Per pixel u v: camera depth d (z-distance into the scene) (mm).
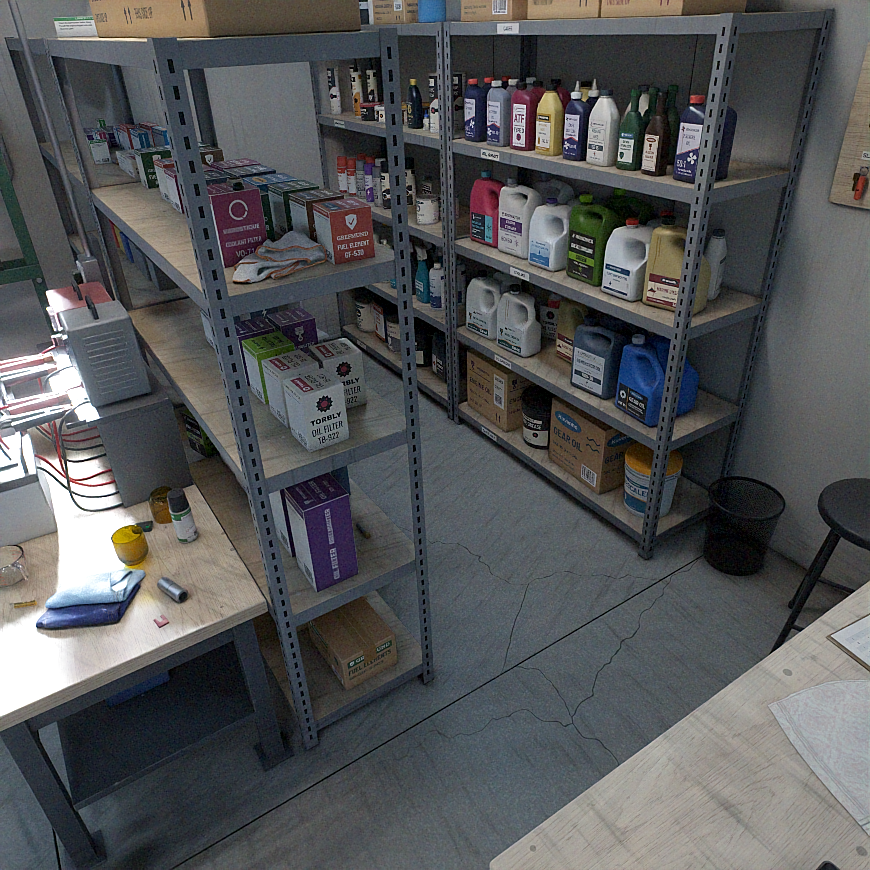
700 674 2178
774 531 2630
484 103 2733
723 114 1842
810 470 2419
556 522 2851
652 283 2286
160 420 1941
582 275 2548
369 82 3661
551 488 3057
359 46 1245
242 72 3600
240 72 3595
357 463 3279
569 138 2363
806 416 2368
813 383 2309
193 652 1667
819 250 2154
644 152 2121
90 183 2230
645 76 2489
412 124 3199
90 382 1840
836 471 2337
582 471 2884
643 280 2349
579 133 2325
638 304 2355
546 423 3063
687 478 2924
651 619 2381
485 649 2291
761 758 886
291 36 1175
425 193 3505
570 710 2080
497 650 2286
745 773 869
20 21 1906
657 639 2304
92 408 1892
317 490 1742
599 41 2611
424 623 2045
